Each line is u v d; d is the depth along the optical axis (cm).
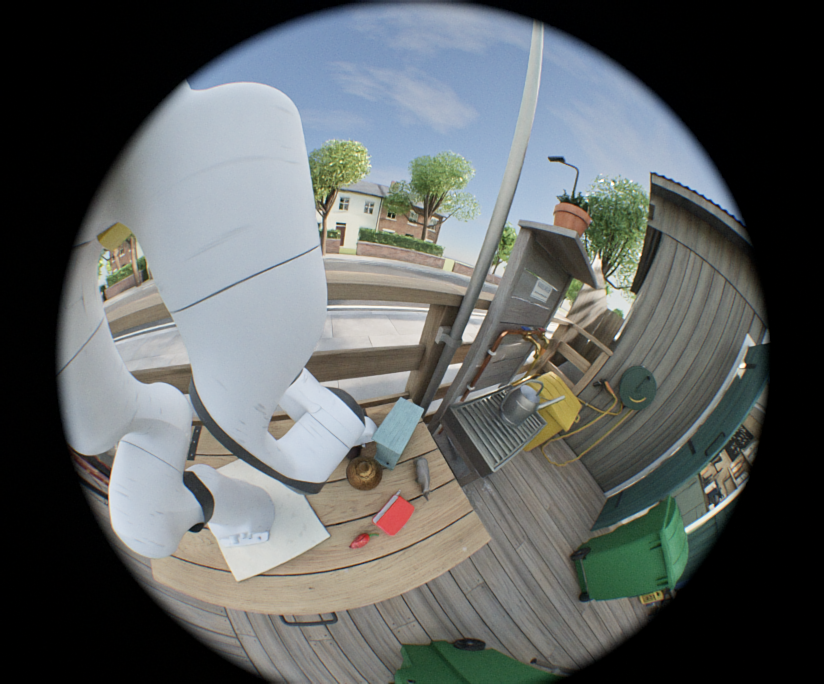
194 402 5.2
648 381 53.2
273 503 25.6
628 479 56.2
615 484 67.2
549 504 78.4
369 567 20.9
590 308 177.1
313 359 45.7
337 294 32.9
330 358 48.2
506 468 105.1
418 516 34.5
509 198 27.7
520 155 19.7
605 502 65.6
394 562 23.1
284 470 13.1
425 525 32.6
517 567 43.1
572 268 49.4
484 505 81.0
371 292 36.0
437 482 43.7
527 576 35.8
